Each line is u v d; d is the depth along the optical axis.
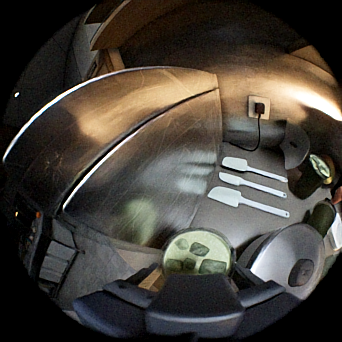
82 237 1.097
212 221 0.230
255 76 0.185
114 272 0.696
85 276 0.542
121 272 0.706
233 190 0.266
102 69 0.400
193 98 0.130
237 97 0.281
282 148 0.274
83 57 0.295
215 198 0.267
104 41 0.131
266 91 0.199
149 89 0.067
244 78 0.214
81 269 0.619
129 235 0.078
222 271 0.072
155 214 0.107
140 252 0.206
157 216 0.111
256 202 0.216
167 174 0.112
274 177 0.240
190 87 0.115
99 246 0.982
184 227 0.199
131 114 0.062
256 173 0.284
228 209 0.239
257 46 0.092
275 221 0.163
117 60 0.328
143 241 0.096
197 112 0.146
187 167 0.151
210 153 0.245
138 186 0.081
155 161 0.093
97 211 0.052
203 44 0.176
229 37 0.115
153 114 0.079
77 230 1.215
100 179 0.053
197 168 0.186
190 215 0.213
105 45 0.164
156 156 0.093
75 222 1.371
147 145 0.081
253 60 0.144
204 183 0.249
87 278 0.525
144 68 0.055
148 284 0.059
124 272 0.710
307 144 0.144
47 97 0.581
